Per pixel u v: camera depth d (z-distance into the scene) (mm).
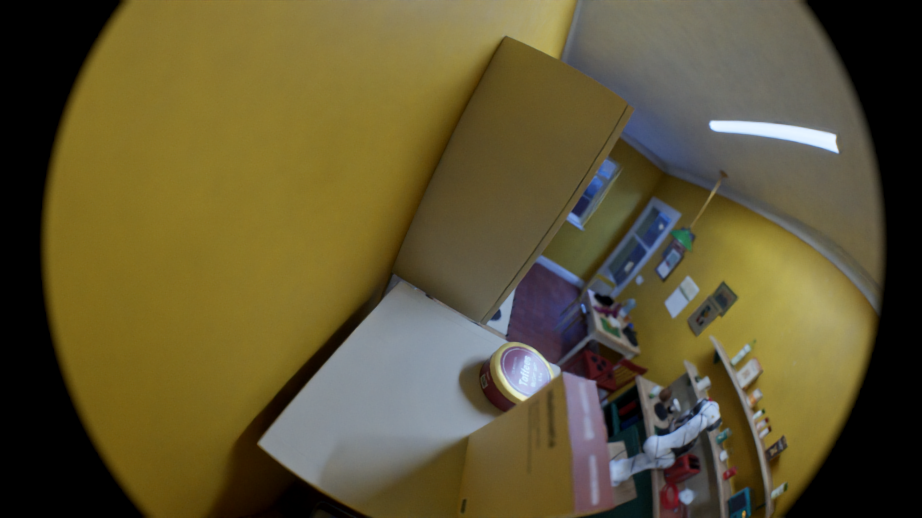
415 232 695
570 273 4834
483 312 740
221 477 189
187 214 108
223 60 77
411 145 412
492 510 225
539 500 184
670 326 2137
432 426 418
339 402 377
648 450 830
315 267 331
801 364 478
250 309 222
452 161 595
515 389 489
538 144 530
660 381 1839
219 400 193
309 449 280
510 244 639
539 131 518
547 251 4800
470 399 504
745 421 724
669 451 772
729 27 348
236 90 100
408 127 362
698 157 1999
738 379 950
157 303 95
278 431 275
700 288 1952
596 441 222
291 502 747
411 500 278
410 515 252
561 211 581
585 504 148
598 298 2877
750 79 489
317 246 310
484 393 526
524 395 484
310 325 401
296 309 329
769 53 254
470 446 395
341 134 235
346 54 167
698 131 1490
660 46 880
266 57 105
